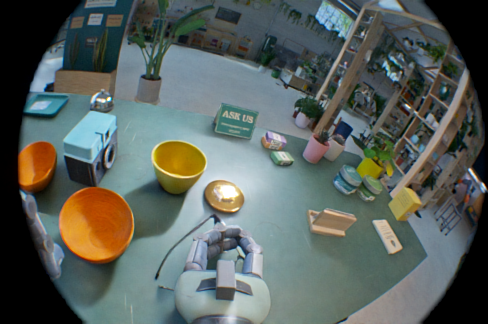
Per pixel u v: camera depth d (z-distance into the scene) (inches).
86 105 17.16
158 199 13.17
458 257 93.65
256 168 20.71
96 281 6.79
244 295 5.53
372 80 405.94
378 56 109.87
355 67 115.39
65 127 13.33
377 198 26.63
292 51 333.60
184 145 14.96
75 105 16.24
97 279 6.92
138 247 9.83
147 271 8.97
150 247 10.22
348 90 143.57
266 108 146.96
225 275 5.38
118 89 90.45
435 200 136.43
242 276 6.46
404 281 58.10
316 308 10.57
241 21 280.18
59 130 12.64
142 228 10.92
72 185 10.14
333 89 131.40
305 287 11.82
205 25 255.72
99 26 55.46
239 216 15.02
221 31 266.93
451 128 65.01
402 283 56.92
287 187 20.21
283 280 11.83
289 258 13.49
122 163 14.03
